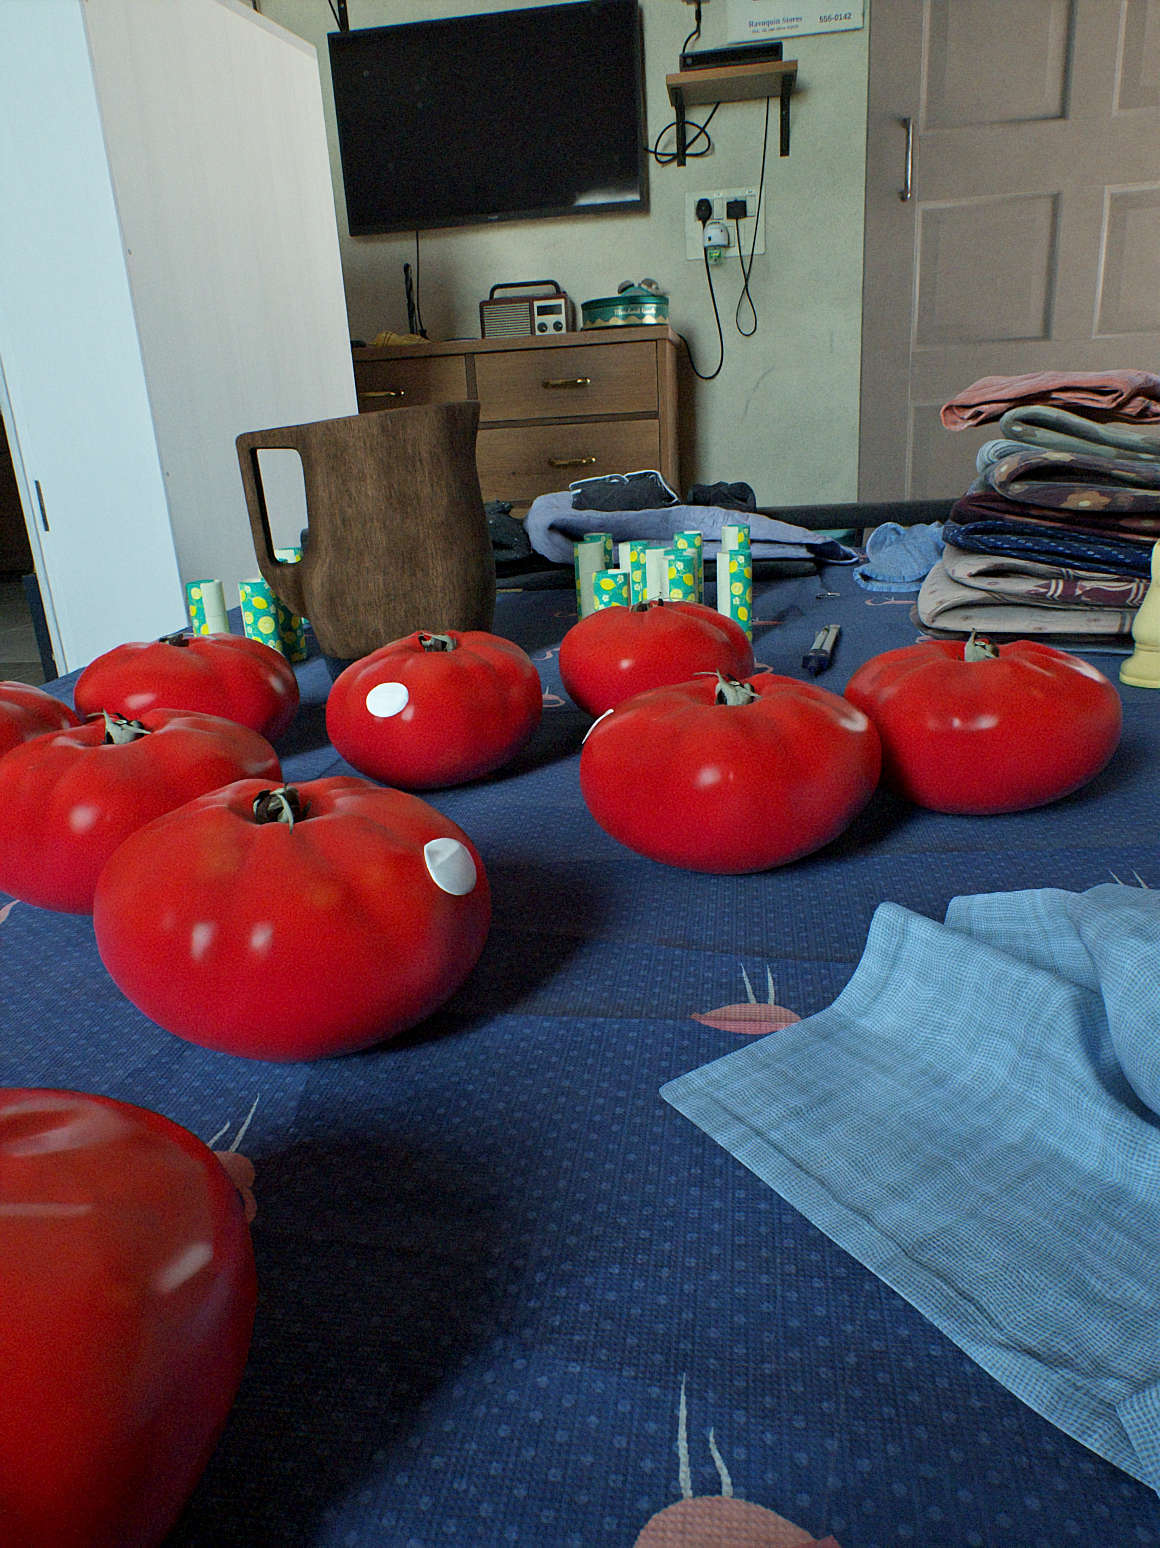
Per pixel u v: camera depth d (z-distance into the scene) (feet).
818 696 1.243
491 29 7.928
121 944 0.878
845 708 1.239
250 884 0.857
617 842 1.410
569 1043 0.962
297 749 1.916
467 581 2.239
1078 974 0.975
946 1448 0.570
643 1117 0.854
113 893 0.900
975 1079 0.862
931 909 1.172
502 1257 0.720
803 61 7.916
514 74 8.000
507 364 7.555
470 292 8.784
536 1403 0.611
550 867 1.344
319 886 0.857
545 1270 0.707
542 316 8.382
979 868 1.266
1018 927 1.042
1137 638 1.975
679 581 2.436
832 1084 0.874
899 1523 0.534
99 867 1.139
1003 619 2.195
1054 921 0.991
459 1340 0.656
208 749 1.213
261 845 0.893
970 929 1.094
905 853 1.321
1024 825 1.384
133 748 1.200
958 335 7.262
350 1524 0.550
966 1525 0.531
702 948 1.118
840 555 3.674
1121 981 0.801
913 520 4.249
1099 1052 0.836
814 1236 0.721
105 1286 0.449
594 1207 0.760
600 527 3.427
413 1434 0.597
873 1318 0.654
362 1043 0.891
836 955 1.087
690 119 8.147
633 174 8.093
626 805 1.218
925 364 7.323
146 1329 0.449
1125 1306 0.647
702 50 7.991
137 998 0.888
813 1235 0.722
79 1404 0.417
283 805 0.951
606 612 1.808
